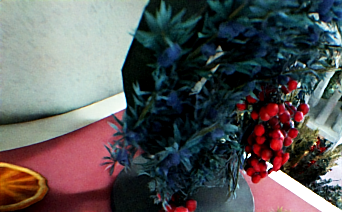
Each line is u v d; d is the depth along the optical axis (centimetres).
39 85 32.2
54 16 30.7
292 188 40.9
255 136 20.7
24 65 30.6
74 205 27.2
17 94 31.4
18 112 32.2
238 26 10.3
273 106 17.3
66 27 31.6
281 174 41.7
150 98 10.7
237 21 10.1
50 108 34.1
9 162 27.7
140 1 36.8
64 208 26.7
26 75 31.1
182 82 12.6
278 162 20.1
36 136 30.1
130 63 13.0
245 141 24.3
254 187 38.0
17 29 29.4
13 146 28.7
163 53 9.7
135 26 37.6
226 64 11.9
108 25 34.6
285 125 24.6
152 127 14.3
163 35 9.4
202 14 11.6
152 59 12.5
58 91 33.8
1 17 28.6
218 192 33.1
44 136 30.4
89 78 35.8
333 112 126.3
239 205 33.6
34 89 32.0
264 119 18.0
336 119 123.6
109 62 36.9
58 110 34.9
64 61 32.7
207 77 12.5
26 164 28.0
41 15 30.1
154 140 16.9
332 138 114.4
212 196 32.3
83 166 30.0
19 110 32.2
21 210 25.5
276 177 40.9
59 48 31.9
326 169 99.5
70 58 33.0
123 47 37.5
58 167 28.9
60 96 34.2
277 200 38.2
